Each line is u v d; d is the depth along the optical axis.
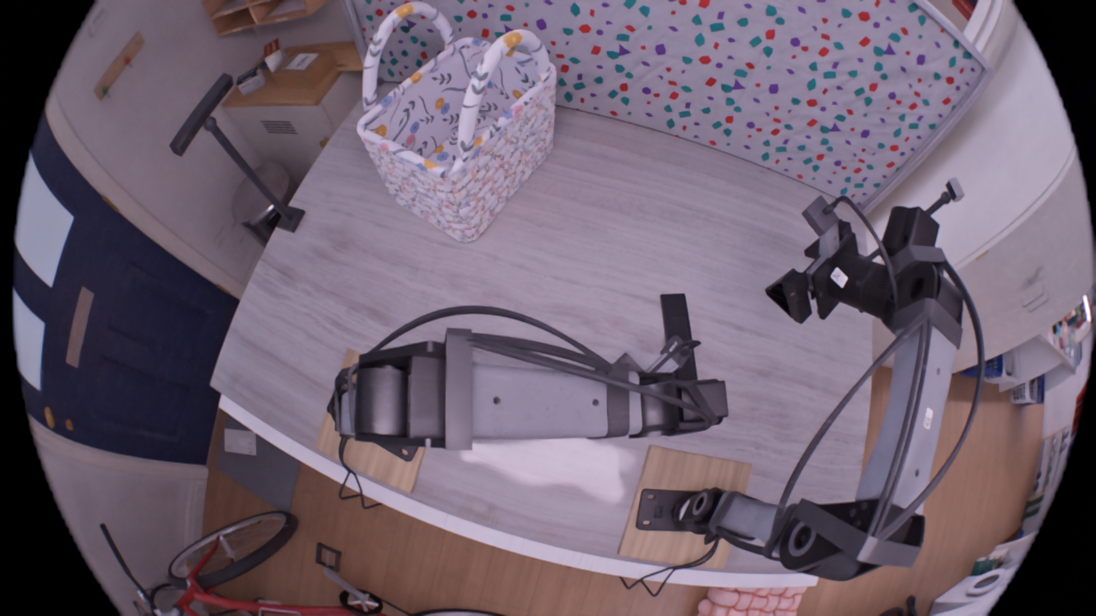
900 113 0.562
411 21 0.763
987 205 0.601
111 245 0.694
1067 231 0.283
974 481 1.243
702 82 0.740
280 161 1.396
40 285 0.314
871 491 0.213
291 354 0.689
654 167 0.875
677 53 0.695
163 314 1.013
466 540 1.280
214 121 0.472
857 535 0.183
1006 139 0.470
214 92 0.447
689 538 0.577
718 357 0.717
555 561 0.578
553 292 0.756
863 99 0.590
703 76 0.725
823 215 0.386
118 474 0.666
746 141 0.844
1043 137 0.274
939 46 0.369
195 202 1.091
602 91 0.855
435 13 0.584
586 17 0.677
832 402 0.682
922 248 0.294
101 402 0.648
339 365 0.688
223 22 0.844
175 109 0.836
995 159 0.541
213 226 1.227
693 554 0.565
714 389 0.433
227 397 0.642
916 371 0.210
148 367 0.931
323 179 0.846
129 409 0.807
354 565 1.197
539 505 0.613
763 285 0.776
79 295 0.549
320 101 1.042
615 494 0.623
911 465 0.197
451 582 1.208
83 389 0.550
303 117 1.098
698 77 0.732
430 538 1.273
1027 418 1.333
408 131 0.742
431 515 0.600
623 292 0.760
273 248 0.775
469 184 0.642
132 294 0.834
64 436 0.371
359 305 0.733
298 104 1.029
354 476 0.587
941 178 0.823
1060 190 0.245
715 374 0.705
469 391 0.278
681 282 0.772
